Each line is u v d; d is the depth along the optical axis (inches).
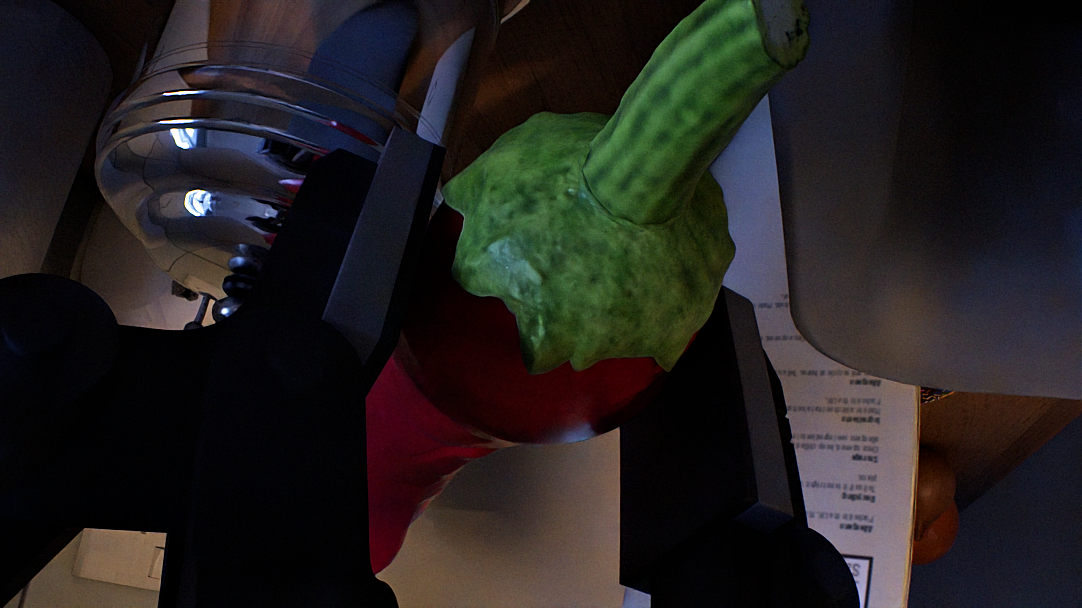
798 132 2.86
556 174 2.66
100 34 11.75
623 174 2.41
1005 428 18.13
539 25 9.61
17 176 10.87
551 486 21.00
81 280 13.65
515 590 20.57
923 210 4.51
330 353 2.38
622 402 3.16
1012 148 4.31
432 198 3.12
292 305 2.72
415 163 3.23
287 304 2.71
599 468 20.48
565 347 2.72
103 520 2.52
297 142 5.46
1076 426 29.20
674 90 2.02
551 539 20.53
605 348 2.70
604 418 3.28
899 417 5.94
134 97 5.77
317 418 2.22
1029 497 29.60
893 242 4.42
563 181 2.64
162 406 2.29
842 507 6.05
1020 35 4.35
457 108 6.62
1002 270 4.28
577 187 2.61
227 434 2.08
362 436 2.23
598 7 8.98
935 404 18.04
